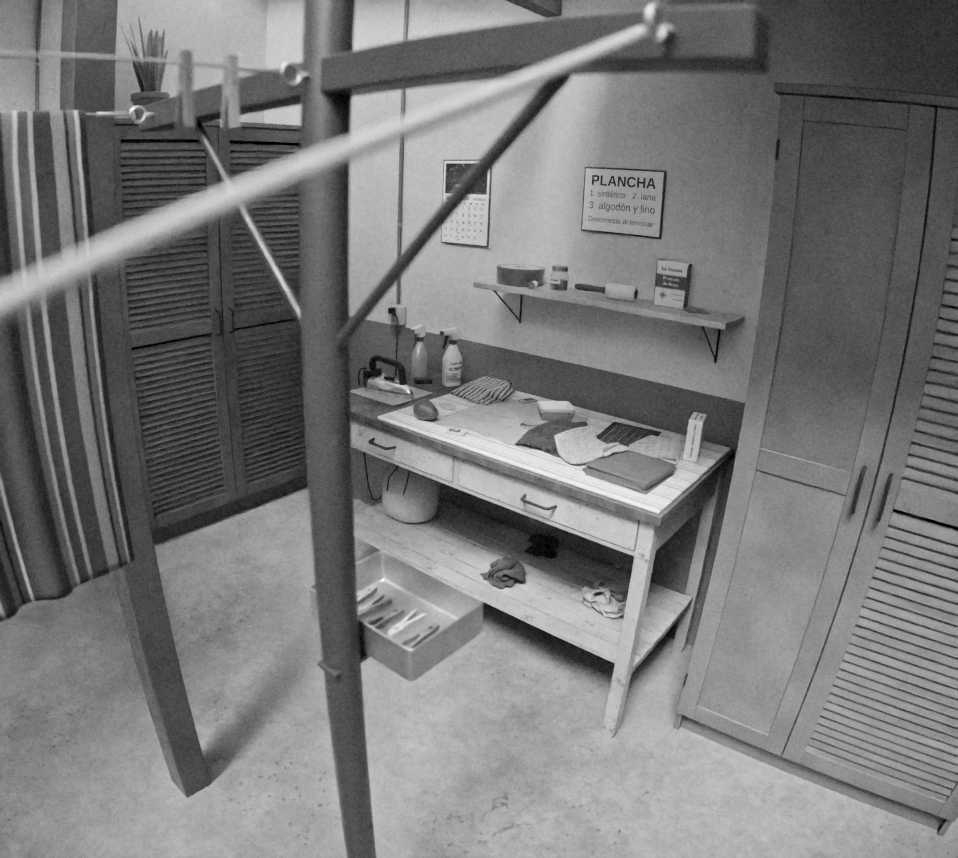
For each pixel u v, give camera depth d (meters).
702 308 2.103
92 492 0.927
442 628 0.977
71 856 1.347
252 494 3.363
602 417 2.360
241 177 2.833
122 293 2.518
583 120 2.201
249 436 3.230
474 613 0.942
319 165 0.216
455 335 2.649
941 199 1.191
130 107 2.743
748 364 2.045
